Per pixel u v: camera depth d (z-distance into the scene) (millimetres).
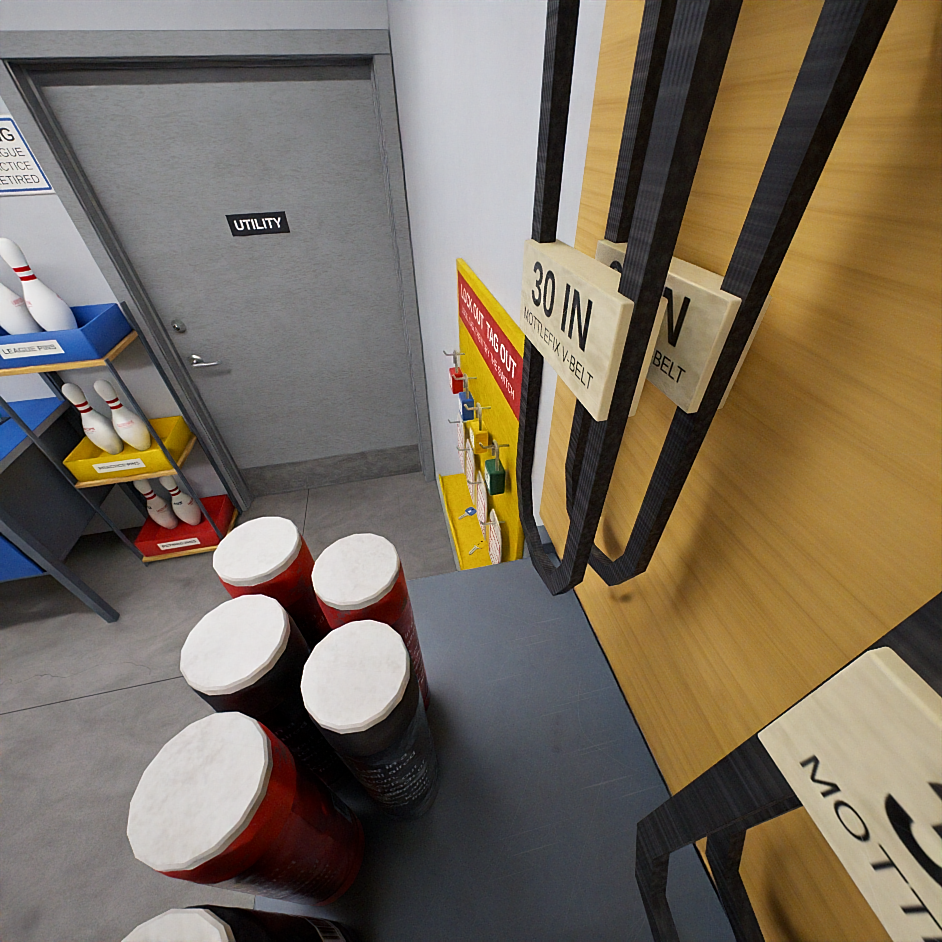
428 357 1879
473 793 323
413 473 2801
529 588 464
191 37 1304
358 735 183
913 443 119
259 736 175
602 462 170
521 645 414
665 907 186
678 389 167
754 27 146
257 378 2156
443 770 335
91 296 1699
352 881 284
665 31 155
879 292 122
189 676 195
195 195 1634
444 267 1030
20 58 1264
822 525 150
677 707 263
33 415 1794
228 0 1281
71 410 1931
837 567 147
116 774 1524
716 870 199
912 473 121
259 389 2197
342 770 310
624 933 265
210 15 1292
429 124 926
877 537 133
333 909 277
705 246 183
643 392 246
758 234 126
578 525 201
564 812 313
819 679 161
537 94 368
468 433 969
